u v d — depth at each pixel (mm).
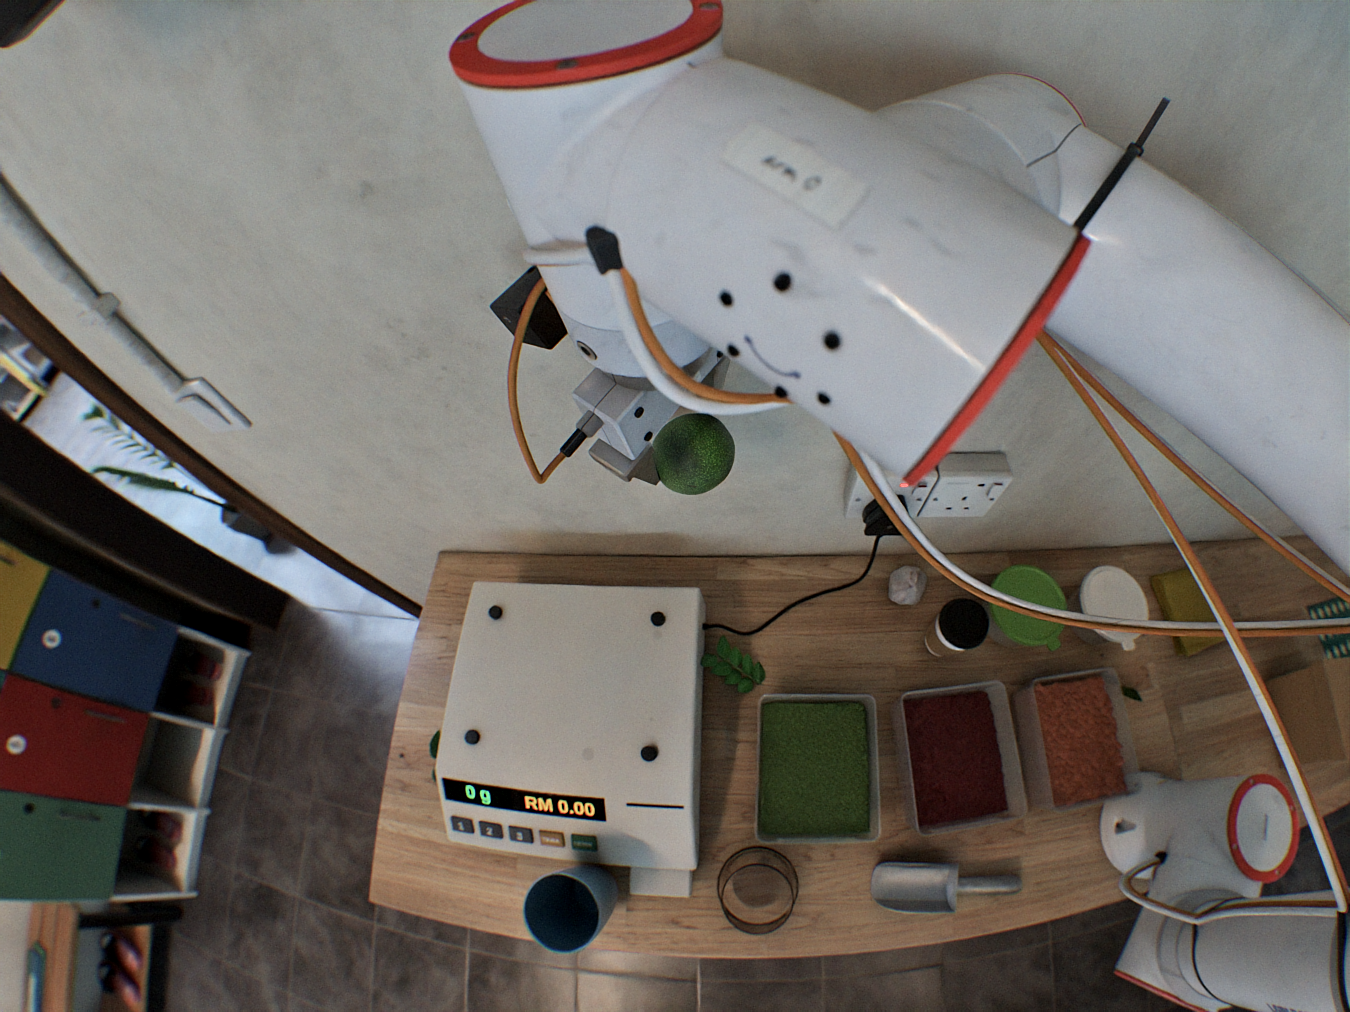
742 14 180
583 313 174
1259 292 111
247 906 888
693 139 93
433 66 180
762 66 203
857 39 190
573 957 995
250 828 1030
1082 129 128
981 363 85
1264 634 190
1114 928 1010
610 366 207
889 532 524
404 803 502
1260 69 160
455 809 462
